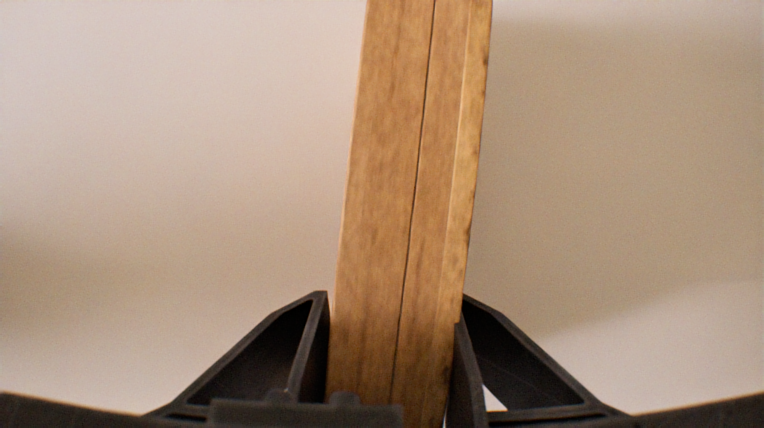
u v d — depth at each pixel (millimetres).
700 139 167
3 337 170
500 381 112
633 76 166
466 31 100
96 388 171
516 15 165
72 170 167
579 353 170
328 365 103
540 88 166
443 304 103
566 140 167
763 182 167
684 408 51
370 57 100
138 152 167
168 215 168
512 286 169
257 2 165
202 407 88
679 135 167
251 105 166
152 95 166
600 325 170
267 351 107
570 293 169
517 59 166
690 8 165
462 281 102
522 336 101
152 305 169
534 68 166
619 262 169
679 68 166
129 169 167
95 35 165
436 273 102
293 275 169
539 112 166
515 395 108
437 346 103
